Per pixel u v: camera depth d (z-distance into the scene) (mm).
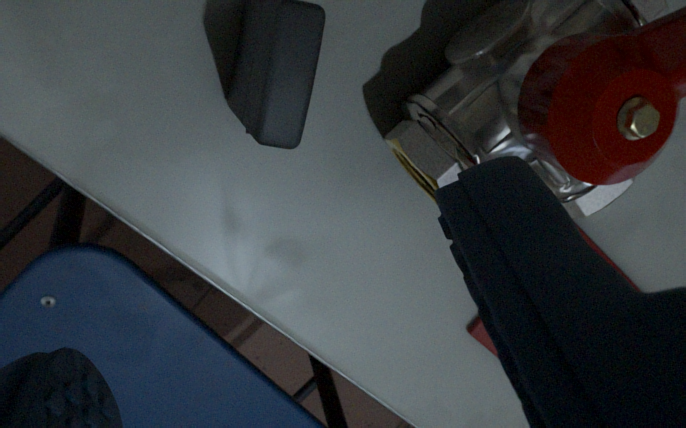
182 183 253
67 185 684
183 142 249
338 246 275
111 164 245
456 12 260
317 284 278
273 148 258
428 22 259
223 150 253
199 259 263
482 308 69
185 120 247
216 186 256
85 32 231
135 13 233
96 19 231
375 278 283
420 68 263
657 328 53
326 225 272
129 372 585
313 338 284
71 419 88
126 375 585
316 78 254
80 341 567
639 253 313
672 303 54
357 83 259
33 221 975
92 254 550
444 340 300
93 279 555
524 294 63
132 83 239
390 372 298
